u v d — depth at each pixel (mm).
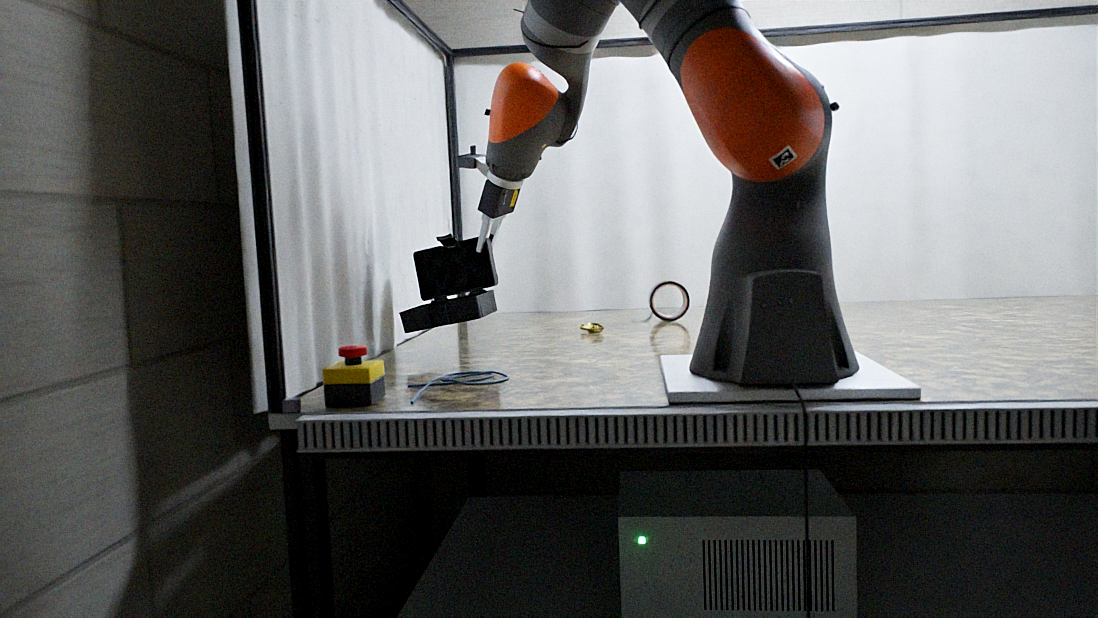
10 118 883
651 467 2484
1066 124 2241
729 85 1114
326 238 1406
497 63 2374
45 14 942
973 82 2253
